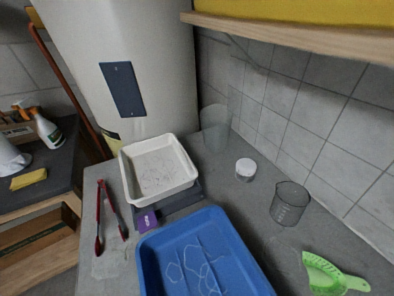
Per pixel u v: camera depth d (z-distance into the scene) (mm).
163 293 357
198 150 721
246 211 512
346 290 369
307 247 440
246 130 730
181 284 364
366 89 351
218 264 384
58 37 594
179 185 490
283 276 401
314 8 219
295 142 529
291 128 525
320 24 219
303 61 436
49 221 1009
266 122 609
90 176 654
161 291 359
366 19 184
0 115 913
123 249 460
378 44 168
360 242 446
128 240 475
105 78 616
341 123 405
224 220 410
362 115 369
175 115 780
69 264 993
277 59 497
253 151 695
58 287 1203
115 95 654
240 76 659
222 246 409
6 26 831
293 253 431
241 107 711
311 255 415
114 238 481
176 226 411
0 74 902
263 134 643
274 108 558
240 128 766
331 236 456
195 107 894
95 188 611
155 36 584
